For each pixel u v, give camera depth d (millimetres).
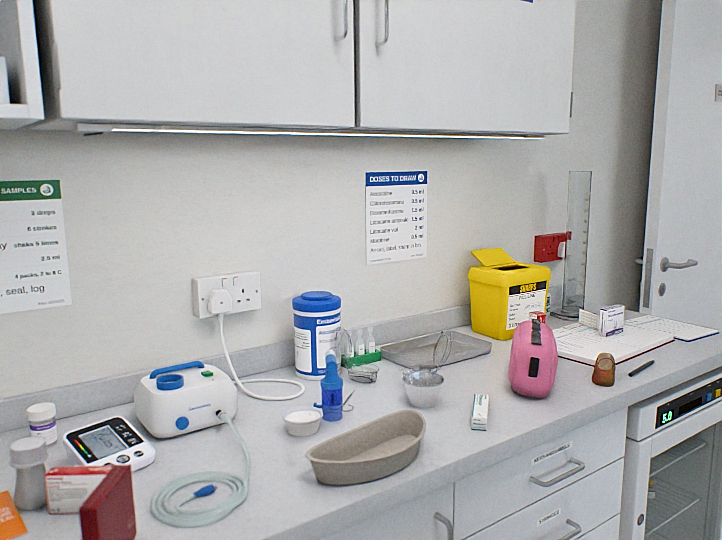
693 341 1637
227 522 835
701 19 2057
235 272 1372
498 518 1132
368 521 939
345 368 1449
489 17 1285
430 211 1694
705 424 1570
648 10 2176
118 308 1232
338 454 986
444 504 1037
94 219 1181
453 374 1402
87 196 1168
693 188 2191
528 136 1492
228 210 1342
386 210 1599
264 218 1396
